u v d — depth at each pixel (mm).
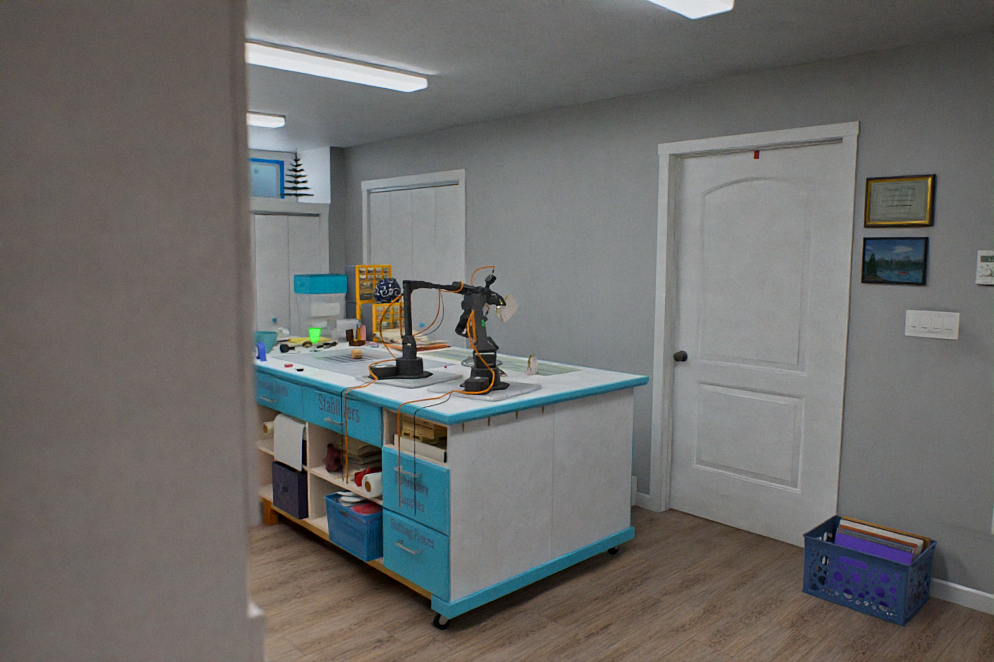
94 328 795
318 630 2854
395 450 2990
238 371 914
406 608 3040
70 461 788
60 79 752
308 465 3566
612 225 4298
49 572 782
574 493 3263
